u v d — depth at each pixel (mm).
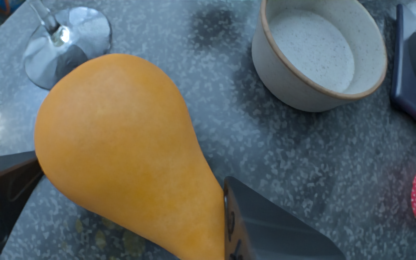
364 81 125
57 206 114
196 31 153
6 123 121
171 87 89
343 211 133
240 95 145
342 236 129
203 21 156
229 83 146
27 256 103
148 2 156
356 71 137
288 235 59
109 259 111
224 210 93
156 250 116
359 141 147
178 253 88
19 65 132
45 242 108
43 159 66
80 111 63
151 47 146
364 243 129
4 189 63
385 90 162
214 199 91
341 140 145
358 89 121
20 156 79
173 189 79
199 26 155
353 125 150
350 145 145
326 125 147
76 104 64
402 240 132
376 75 118
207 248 87
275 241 56
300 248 53
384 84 164
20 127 122
